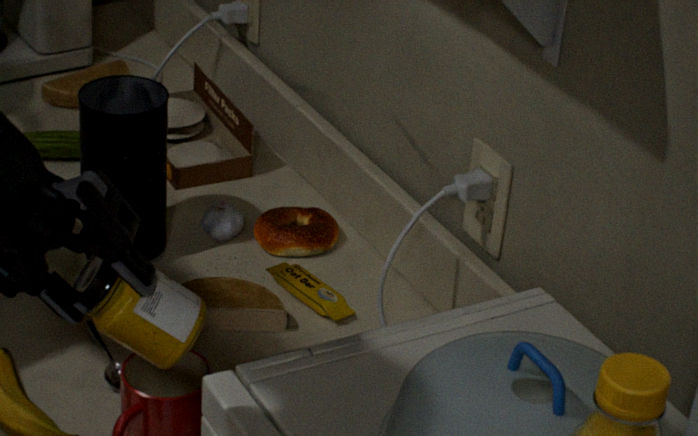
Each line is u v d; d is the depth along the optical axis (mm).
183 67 2106
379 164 1724
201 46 2058
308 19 1818
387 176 1671
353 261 1673
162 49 2158
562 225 1410
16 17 2080
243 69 1940
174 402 1277
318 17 1792
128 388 1285
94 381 1438
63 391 1419
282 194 1798
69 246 954
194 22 2065
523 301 1259
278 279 1608
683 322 1269
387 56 1656
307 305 1580
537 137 1419
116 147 1538
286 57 1897
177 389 1368
